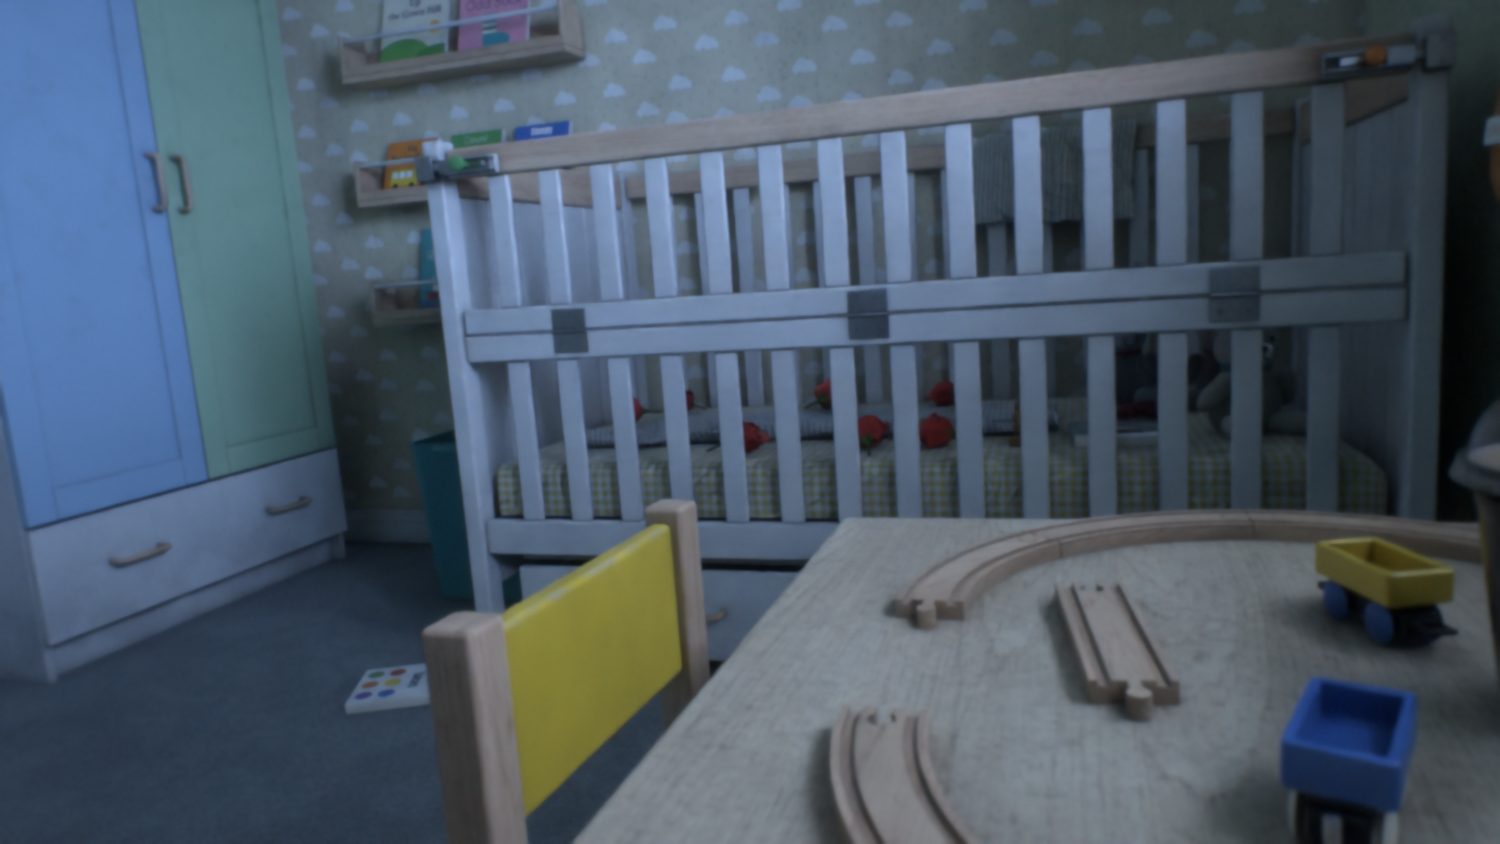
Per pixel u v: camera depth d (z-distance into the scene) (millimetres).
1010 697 478
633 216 2410
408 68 2411
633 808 402
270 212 2412
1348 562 522
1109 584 627
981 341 2211
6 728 1698
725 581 1644
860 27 2178
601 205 1604
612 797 413
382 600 2260
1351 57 1236
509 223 1659
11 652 1902
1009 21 2086
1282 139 1971
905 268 1474
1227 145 2002
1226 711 448
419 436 2701
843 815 364
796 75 2237
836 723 438
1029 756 421
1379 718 371
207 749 1561
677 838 379
